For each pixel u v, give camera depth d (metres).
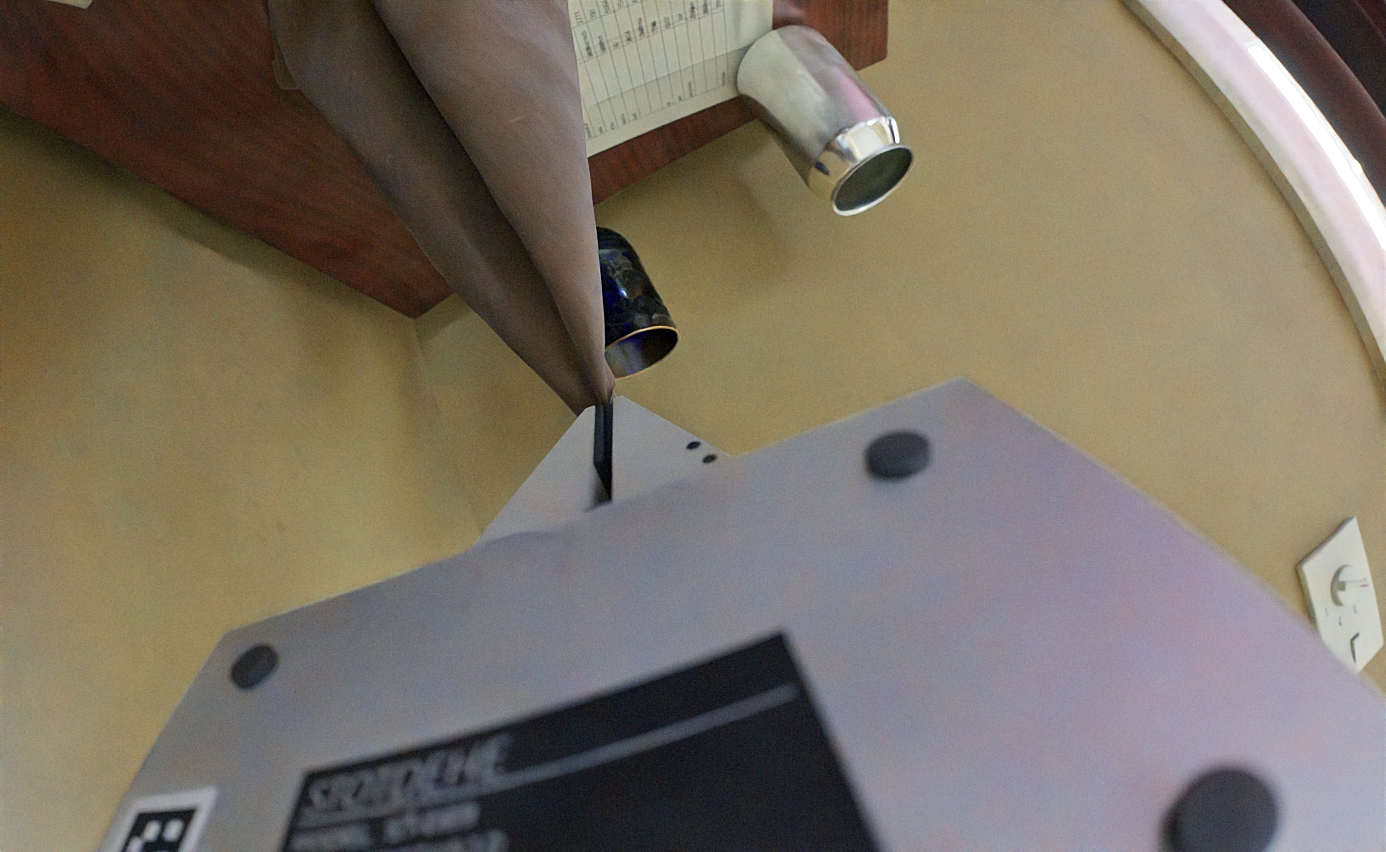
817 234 0.416
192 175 0.234
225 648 0.061
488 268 0.163
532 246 0.145
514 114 0.142
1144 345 0.344
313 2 0.184
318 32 0.185
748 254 0.428
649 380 0.433
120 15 0.140
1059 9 0.387
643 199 0.457
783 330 0.413
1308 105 0.497
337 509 0.315
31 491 0.145
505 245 0.169
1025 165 0.382
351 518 0.323
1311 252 0.306
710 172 0.446
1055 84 0.382
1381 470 0.268
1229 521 0.311
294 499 0.286
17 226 0.157
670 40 0.302
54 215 0.180
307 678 0.051
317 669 0.052
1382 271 0.270
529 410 0.455
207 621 0.204
